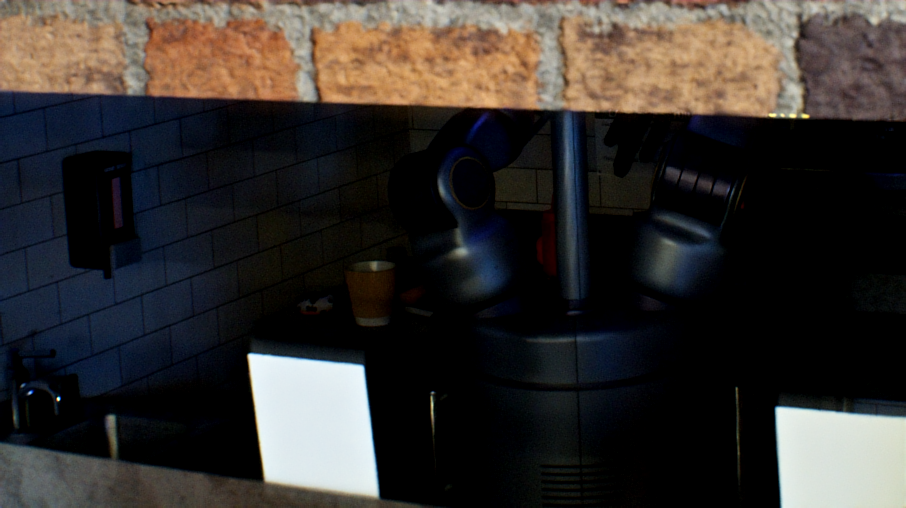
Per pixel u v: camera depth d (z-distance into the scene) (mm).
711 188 3063
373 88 983
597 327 2979
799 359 3623
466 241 3069
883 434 1020
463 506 3925
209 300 4010
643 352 2987
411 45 970
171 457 3313
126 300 3777
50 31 1068
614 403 2975
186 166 3936
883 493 1027
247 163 4118
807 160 3631
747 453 3673
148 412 3543
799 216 3598
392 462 3985
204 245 3992
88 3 1054
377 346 3933
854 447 1029
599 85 929
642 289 3086
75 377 3621
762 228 3632
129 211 3643
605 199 4485
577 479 2982
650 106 919
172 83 1036
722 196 3061
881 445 1022
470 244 3066
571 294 3068
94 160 3568
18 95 3502
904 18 861
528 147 4553
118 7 1046
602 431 2975
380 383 3973
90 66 1059
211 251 4013
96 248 3582
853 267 3563
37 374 3555
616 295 3093
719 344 3779
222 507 1218
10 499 1296
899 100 867
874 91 871
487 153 3150
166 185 3881
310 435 1182
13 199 3494
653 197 3102
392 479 3990
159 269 3865
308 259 4323
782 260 3623
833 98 880
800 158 3624
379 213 4576
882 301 3549
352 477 1176
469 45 956
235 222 4084
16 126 3498
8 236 3484
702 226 3078
